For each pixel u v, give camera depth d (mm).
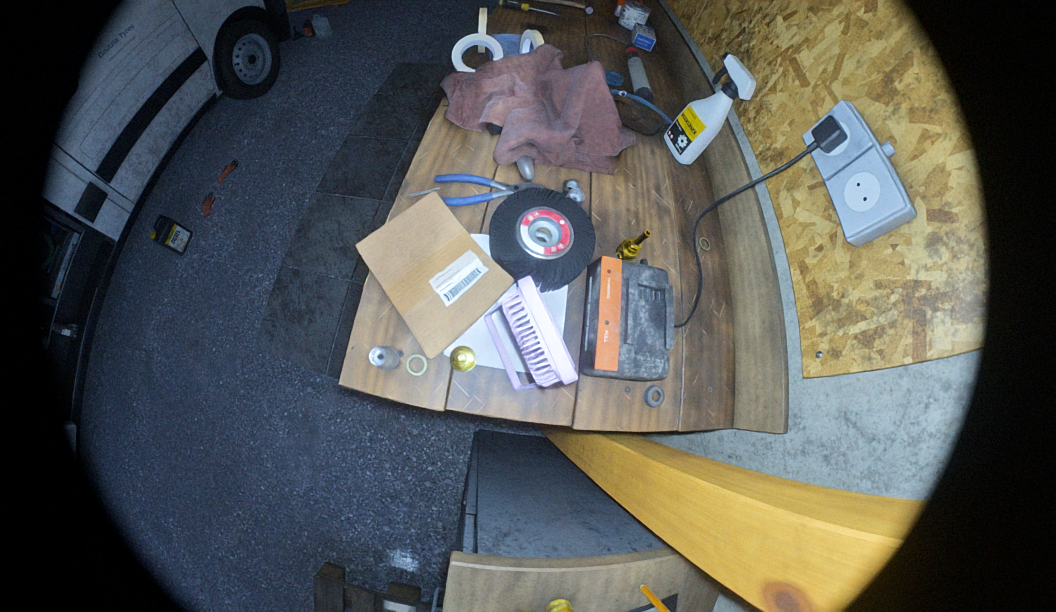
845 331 208
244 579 579
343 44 2010
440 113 506
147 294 1008
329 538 808
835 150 207
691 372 378
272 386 1018
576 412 344
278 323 1125
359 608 596
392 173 1491
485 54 605
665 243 454
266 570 645
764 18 317
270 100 1672
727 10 421
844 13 152
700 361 386
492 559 243
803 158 291
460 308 357
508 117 443
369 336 349
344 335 1158
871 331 172
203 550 569
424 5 2417
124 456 593
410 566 820
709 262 454
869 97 161
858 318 192
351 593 635
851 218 191
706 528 184
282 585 631
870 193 164
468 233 409
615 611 205
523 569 230
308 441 963
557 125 447
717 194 505
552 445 966
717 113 405
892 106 131
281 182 1406
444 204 414
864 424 157
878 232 167
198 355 982
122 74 464
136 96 608
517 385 342
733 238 447
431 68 1894
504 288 346
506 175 465
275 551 709
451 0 2517
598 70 396
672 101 632
